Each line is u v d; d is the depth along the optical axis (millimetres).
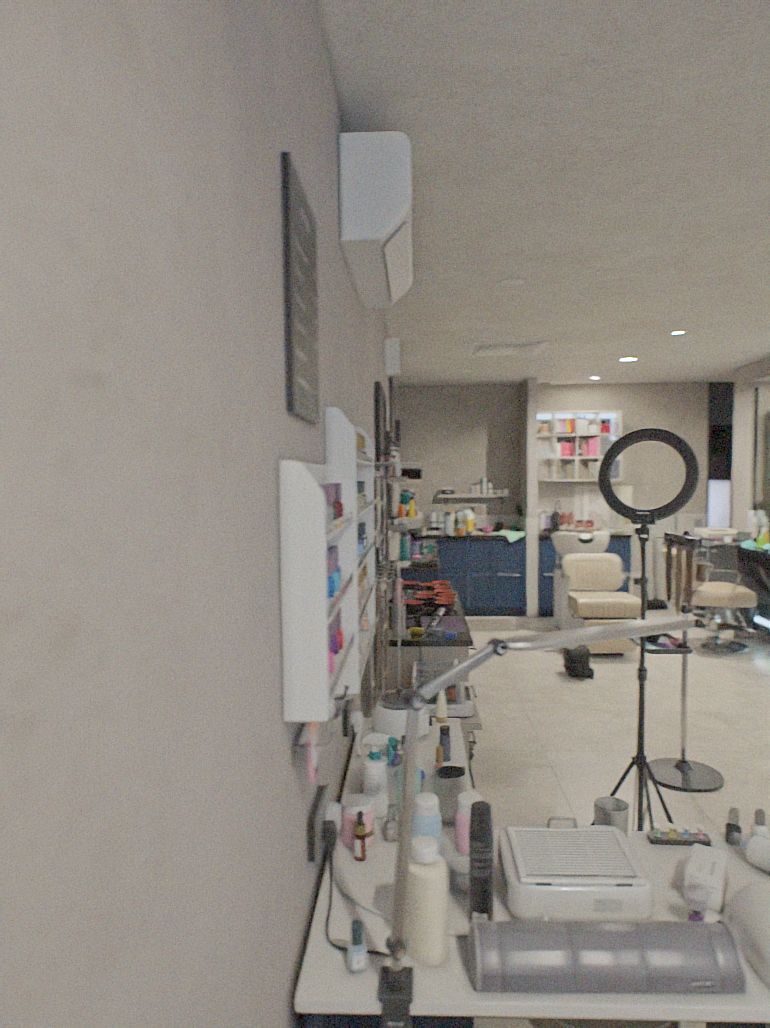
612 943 1089
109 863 466
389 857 1462
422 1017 1613
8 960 351
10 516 356
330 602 1227
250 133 886
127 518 500
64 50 415
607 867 1278
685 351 5952
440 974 1118
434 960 1133
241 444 828
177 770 599
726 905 1288
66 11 418
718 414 8013
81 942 427
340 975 1118
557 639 1143
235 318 805
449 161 2294
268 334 985
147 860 532
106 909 461
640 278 3700
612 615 5844
